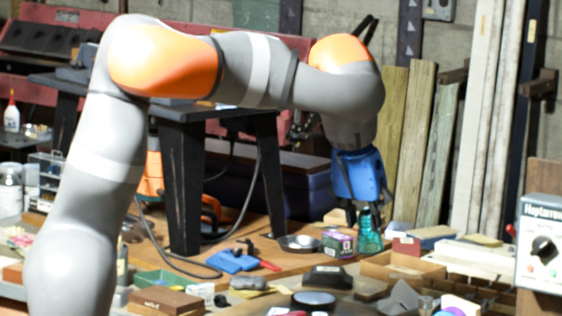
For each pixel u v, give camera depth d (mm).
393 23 5223
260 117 3757
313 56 2848
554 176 2810
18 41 5592
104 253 2744
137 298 3268
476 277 3448
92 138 2692
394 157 5199
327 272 3499
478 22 4963
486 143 4972
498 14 4902
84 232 2768
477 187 4992
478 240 3846
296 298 3362
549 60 4943
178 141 3608
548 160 2816
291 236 3790
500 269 3650
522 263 2803
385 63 5267
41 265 2699
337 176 2959
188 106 3605
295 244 3730
